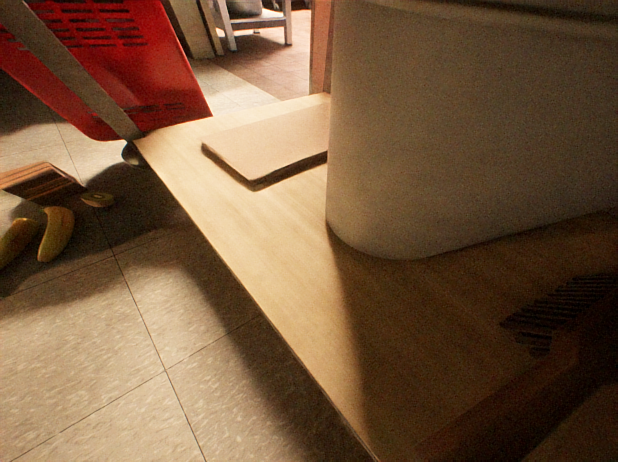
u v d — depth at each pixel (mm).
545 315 179
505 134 62
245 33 1464
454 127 67
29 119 688
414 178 96
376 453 142
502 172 74
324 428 271
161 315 345
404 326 192
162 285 375
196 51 1069
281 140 339
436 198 100
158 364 305
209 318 345
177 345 320
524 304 209
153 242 427
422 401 160
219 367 305
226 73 999
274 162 303
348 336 185
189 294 367
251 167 294
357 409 156
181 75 405
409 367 173
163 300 359
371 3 61
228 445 258
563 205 85
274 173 301
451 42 52
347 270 223
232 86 910
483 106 58
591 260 243
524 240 257
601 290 185
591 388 121
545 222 106
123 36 367
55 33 309
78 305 349
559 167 65
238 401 283
